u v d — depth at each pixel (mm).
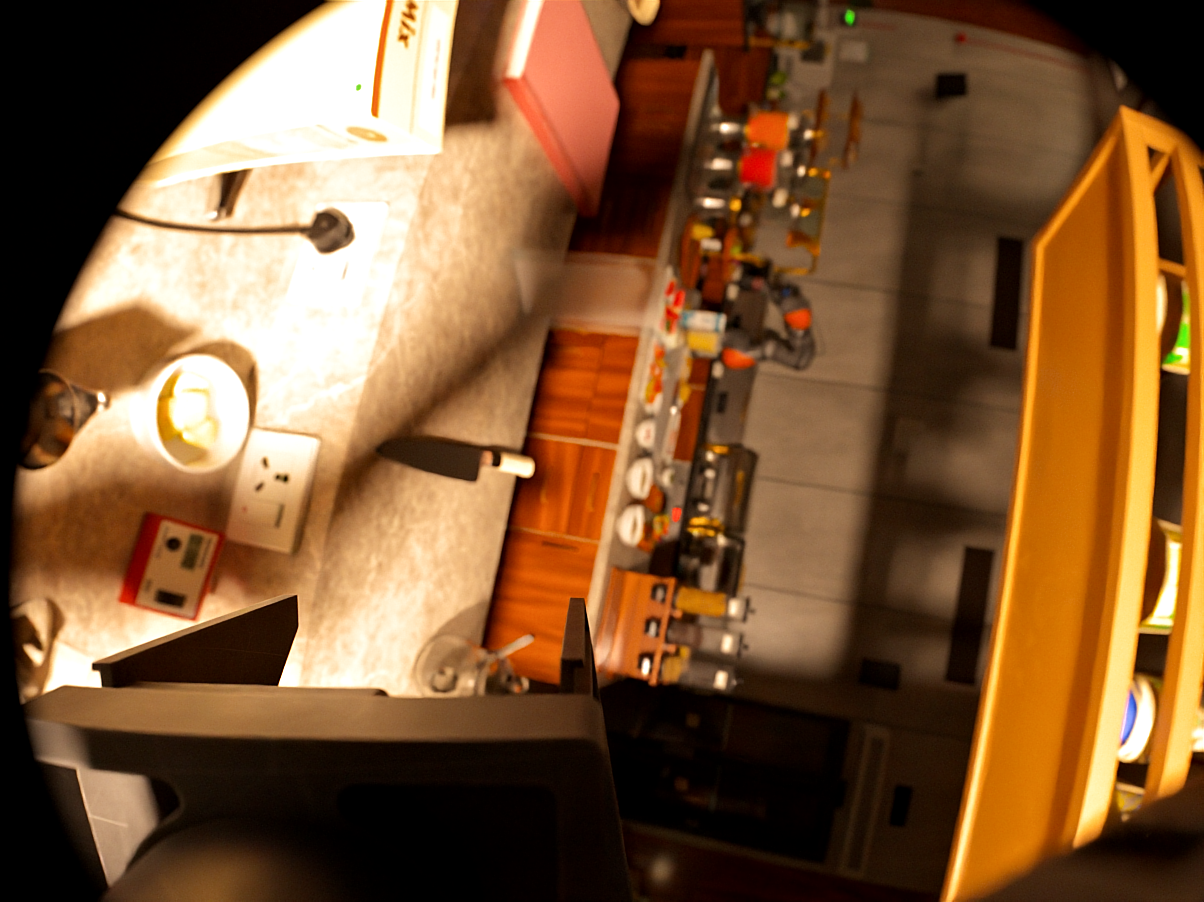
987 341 4828
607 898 135
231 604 528
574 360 2423
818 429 4946
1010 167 4932
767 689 4809
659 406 3011
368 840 79
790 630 4827
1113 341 561
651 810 4989
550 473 2392
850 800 4514
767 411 5015
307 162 545
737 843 4717
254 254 516
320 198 559
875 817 4611
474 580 821
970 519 4722
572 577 2341
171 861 63
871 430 4888
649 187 2463
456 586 774
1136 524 493
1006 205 4907
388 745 77
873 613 4756
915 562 4749
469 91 573
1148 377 502
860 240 5047
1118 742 479
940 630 4677
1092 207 625
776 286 5105
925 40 5153
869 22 5246
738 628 4883
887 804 4608
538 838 97
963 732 4583
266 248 528
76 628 407
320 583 521
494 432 802
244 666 141
